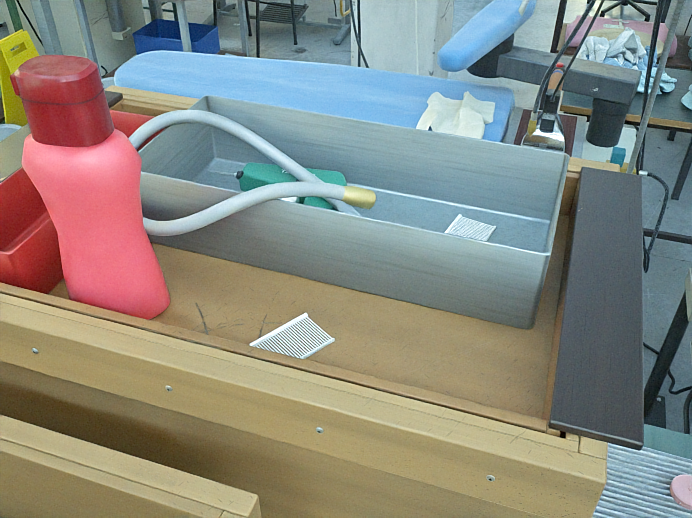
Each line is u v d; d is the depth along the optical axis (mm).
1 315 538
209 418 522
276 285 642
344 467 535
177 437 590
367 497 549
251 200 591
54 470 485
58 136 492
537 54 1899
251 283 644
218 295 631
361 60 2717
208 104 773
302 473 559
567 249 642
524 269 555
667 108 2079
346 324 601
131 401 579
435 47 2597
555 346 534
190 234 665
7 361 570
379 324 600
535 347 578
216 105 771
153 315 599
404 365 563
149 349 509
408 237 576
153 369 506
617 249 589
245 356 505
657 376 2037
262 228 628
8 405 657
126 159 511
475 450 442
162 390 520
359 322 602
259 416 498
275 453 555
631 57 2140
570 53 3587
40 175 508
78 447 495
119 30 3838
